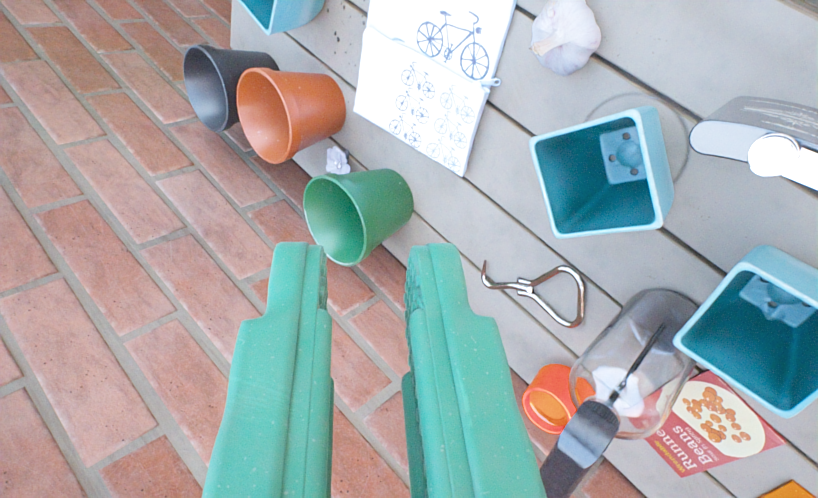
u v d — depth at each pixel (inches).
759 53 13.47
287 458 2.83
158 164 27.93
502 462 2.88
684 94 15.05
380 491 19.19
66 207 24.09
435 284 4.00
